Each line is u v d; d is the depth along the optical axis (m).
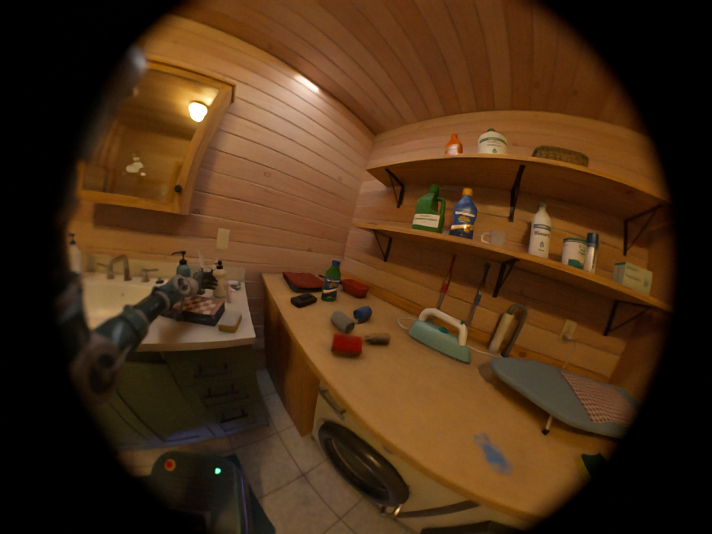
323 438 0.334
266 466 0.240
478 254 0.549
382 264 1.006
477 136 0.565
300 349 0.358
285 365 0.554
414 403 0.233
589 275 0.134
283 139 0.657
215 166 0.451
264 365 0.914
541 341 0.328
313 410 0.503
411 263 0.862
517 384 0.179
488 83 0.303
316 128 0.769
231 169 0.520
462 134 0.628
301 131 0.710
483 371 0.334
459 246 0.528
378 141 1.124
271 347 0.732
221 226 0.572
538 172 0.276
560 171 0.194
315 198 0.955
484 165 0.428
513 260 0.366
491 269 0.556
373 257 1.065
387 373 0.325
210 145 0.386
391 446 0.139
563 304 0.282
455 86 0.428
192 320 0.279
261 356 0.888
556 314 0.301
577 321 0.213
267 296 0.778
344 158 1.016
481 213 0.602
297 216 0.899
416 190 0.868
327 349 0.372
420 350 0.452
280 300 0.565
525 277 0.435
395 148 0.991
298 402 0.470
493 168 0.414
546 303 0.348
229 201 0.569
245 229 0.678
